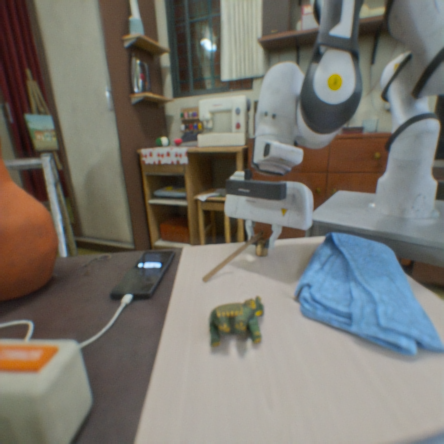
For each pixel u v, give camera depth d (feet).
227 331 0.968
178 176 7.755
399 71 2.182
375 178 4.546
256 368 0.898
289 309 1.191
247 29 5.827
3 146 7.529
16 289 1.335
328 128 1.315
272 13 5.127
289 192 1.545
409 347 0.895
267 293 1.317
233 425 0.725
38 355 0.656
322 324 1.090
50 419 0.623
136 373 0.912
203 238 6.326
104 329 1.111
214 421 0.738
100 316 1.215
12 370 0.628
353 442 0.674
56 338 1.091
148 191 6.594
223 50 6.144
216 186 7.443
